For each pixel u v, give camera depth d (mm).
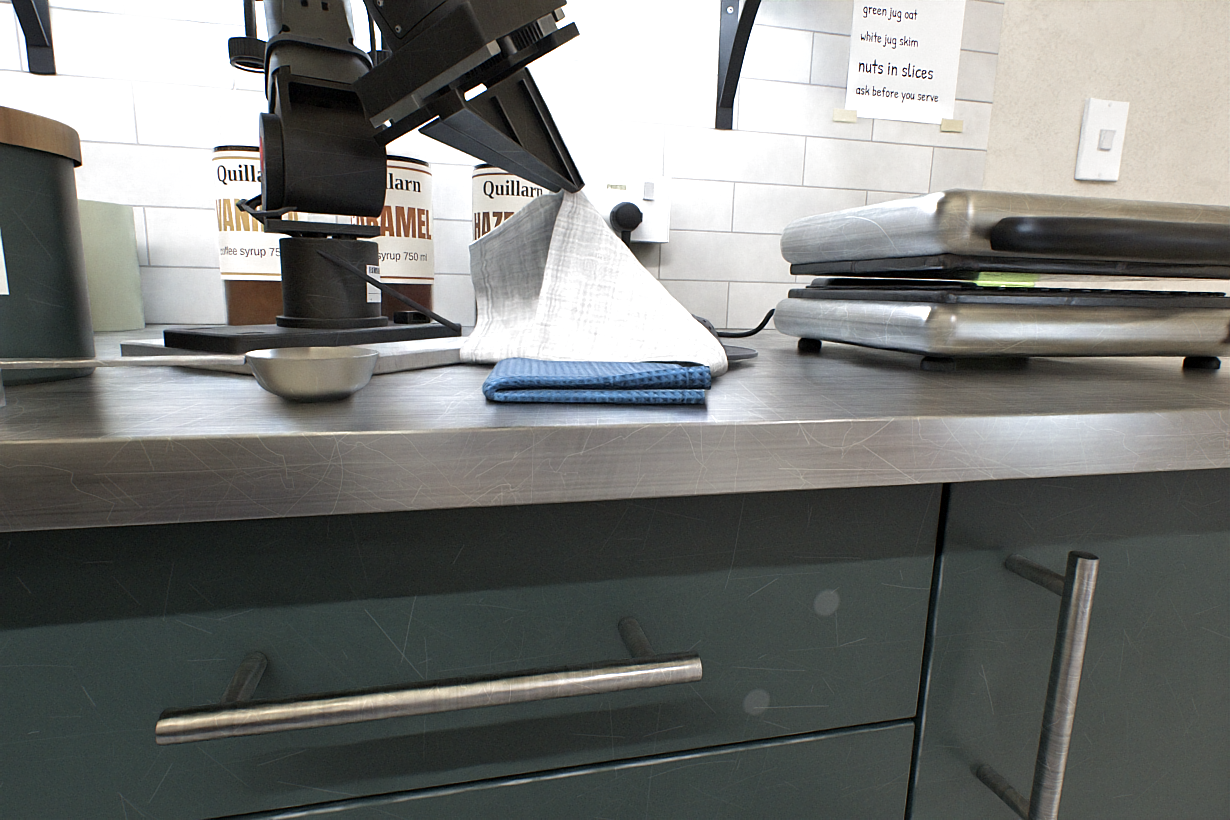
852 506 322
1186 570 382
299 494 224
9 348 299
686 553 306
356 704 238
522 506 284
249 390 304
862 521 325
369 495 229
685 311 387
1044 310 437
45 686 254
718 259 880
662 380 287
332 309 412
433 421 243
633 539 299
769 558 317
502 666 295
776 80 854
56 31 676
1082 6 949
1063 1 940
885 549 331
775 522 314
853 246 502
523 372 303
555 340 390
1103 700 385
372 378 352
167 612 259
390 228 599
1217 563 387
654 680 264
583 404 286
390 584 277
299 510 225
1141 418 302
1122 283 1052
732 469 259
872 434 271
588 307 391
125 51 692
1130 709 392
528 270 427
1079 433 295
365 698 240
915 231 433
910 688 351
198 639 263
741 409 282
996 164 962
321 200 394
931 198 424
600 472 247
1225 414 313
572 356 383
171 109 710
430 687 246
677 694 319
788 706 335
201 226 736
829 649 334
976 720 365
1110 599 372
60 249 317
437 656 287
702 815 335
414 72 316
